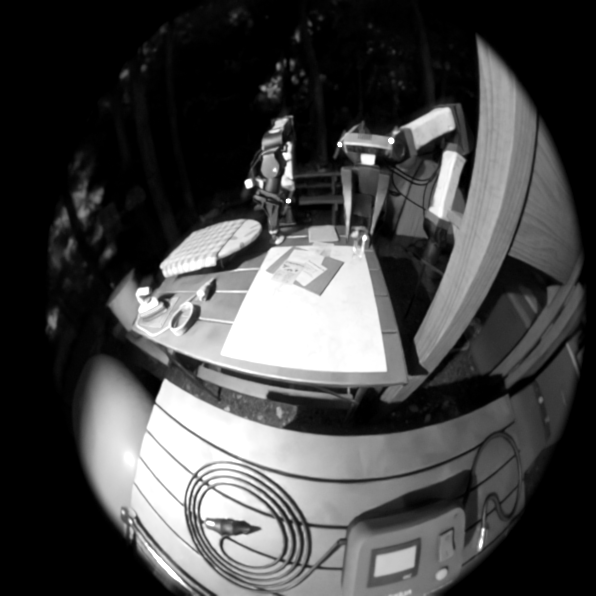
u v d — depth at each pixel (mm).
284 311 372
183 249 542
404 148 242
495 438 122
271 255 547
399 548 56
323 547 99
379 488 153
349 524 115
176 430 200
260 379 989
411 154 254
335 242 577
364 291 396
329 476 177
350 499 149
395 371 258
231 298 420
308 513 139
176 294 466
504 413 140
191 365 888
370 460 185
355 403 413
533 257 111
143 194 1228
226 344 319
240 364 290
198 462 172
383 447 194
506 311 533
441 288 250
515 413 245
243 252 595
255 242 642
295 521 128
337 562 79
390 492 144
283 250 562
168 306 422
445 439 172
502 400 160
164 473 133
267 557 83
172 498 106
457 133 194
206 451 189
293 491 162
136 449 188
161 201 1579
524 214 86
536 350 247
